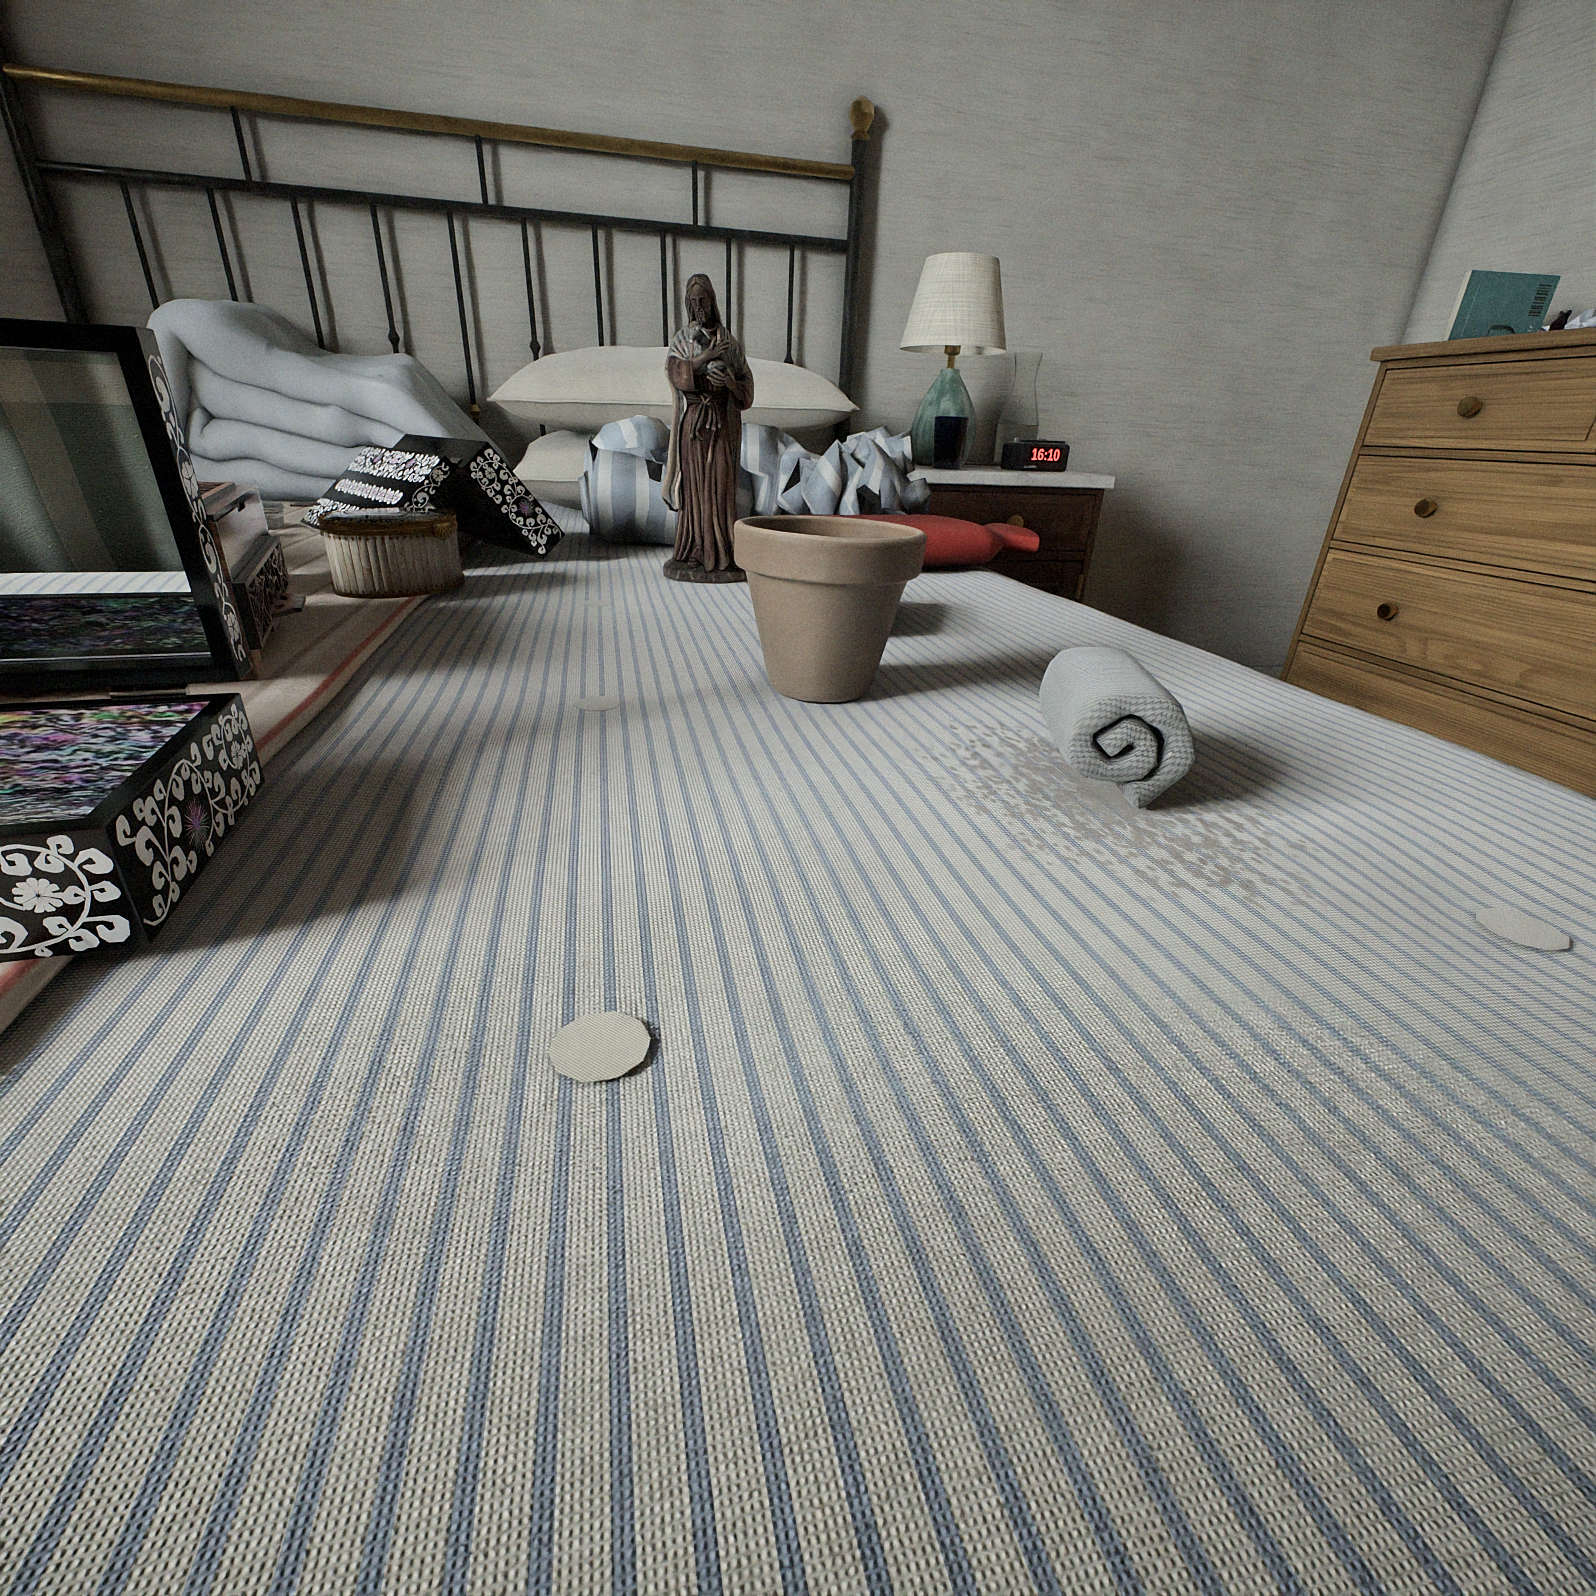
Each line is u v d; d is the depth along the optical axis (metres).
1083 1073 0.208
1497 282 1.493
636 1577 0.113
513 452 1.693
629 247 1.581
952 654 0.606
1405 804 0.376
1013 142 1.651
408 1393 0.135
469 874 0.286
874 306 1.726
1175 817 0.353
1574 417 1.308
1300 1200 0.175
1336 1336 0.149
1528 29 1.722
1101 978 0.246
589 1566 0.114
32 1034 0.206
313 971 0.234
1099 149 1.692
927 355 1.794
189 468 0.295
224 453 1.321
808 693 0.474
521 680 0.504
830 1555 0.116
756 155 1.533
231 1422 0.130
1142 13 1.604
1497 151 1.795
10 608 0.300
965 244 1.713
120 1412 0.131
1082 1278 0.156
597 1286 0.153
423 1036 0.214
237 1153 0.177
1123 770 0.342
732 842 0.314
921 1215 0.168
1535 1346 0.149
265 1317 0.146
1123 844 0.327
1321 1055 0.217
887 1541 0.117
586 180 1.520
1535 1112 0.202
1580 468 1.307
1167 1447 0.130
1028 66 1.599
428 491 0.792
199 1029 0.210
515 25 1.403
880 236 1.671
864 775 0.382
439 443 0.886
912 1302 0.150
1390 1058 0.217
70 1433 0.128
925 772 0.387
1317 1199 0.176
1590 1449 0.134
